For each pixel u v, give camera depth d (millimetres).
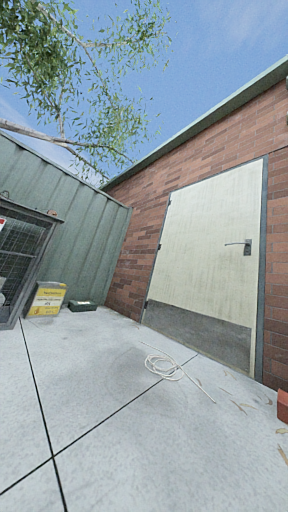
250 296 859
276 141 1088
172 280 1270
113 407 469
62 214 1505
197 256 1189
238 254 985
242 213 1066
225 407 536
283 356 693
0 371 544
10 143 1211
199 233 1254
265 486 331
